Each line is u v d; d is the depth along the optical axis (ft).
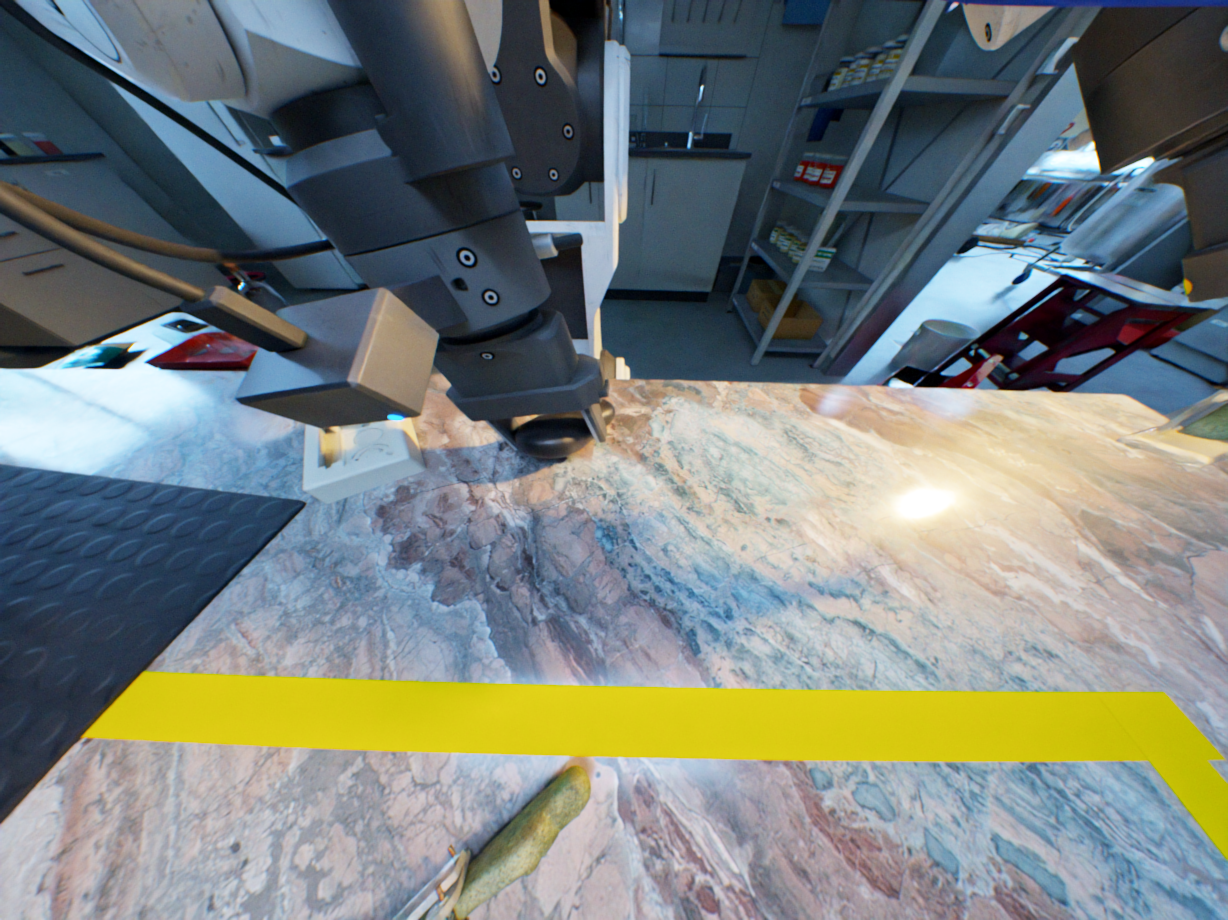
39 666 0.538
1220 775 0.478
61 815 0.425
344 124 0.296
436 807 0.445
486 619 0.621
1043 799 0.460
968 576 0.699
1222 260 0.356
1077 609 0.652
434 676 0.554
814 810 0.451
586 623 0.619
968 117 3.139
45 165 4.637
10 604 0.607
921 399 1.168
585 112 0.810
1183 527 0.798
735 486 0.865
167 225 6.042
